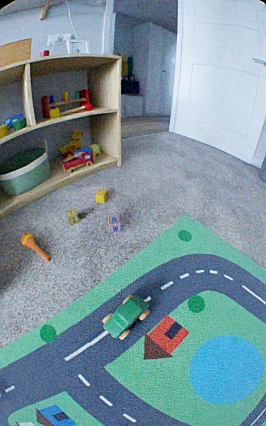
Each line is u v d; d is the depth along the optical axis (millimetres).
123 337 260
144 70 1854
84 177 763
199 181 786
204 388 170
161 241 485
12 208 547
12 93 418
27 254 422
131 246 476
